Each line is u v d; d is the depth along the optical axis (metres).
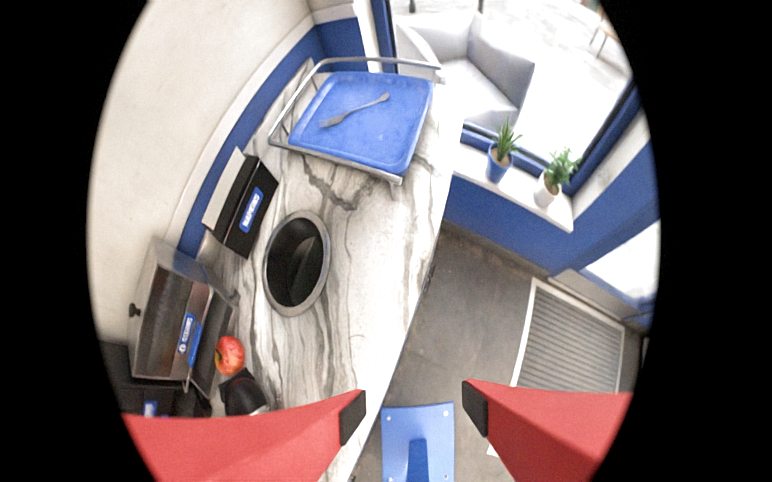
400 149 0.398
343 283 0.351
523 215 0.755
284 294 0.437
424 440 0.866
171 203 0.310
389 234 0.361
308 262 0.783
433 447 0.846
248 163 0.392
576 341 0.774
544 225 0.702
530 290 0.991
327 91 0.536
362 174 0.417
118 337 0.185
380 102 0.463
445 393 0.950
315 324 0.338
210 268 0.434
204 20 0.241
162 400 0.224
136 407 0.158
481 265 1.132
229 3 0.274
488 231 1.019
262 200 0.433
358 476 0.870
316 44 0.591
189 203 0.353
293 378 0.312
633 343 0.549
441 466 0.792
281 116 0.484
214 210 0.350
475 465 0.747
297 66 0.558
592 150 0.407
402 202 0.375
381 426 0.955
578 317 0.813
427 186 0.374
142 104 0.185
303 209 0.426
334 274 0.360
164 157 0.268
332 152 0.416
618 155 0.294
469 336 1.022
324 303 0.347
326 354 0.316
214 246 0.445
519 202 0.669
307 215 0.414
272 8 0.385
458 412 0.893
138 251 0.239
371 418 0.266
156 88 0.203
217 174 0.422
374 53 0.628
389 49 0.626
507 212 0.812
